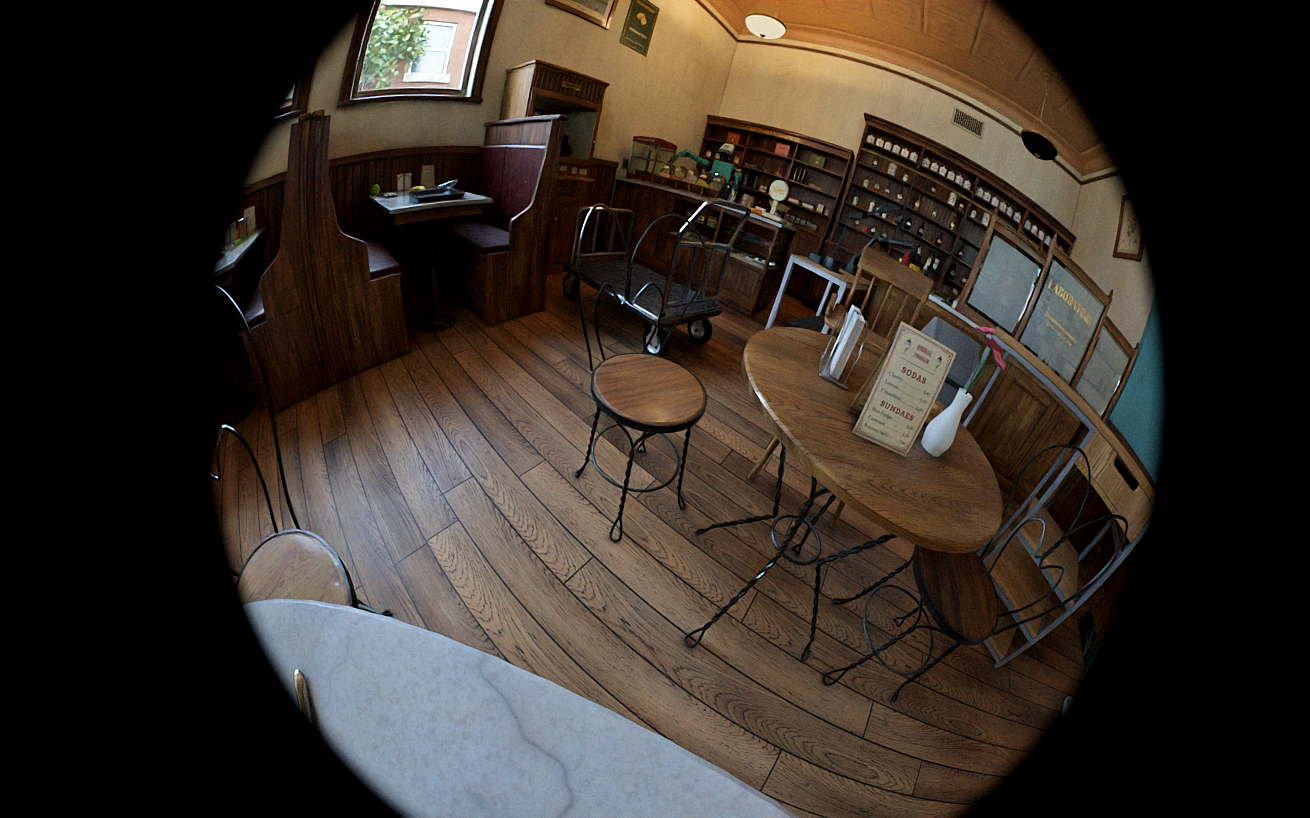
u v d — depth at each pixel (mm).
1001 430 1783
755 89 3687
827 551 1166
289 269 654
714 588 961
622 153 3260
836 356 583
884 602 1001
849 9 1984
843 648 841
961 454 498
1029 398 1581
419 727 89
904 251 3495
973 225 2819
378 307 1162
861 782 464
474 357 1564
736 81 3764
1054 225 1954
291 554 251
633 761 119
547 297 2375
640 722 595
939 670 754
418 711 96
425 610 627
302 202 587
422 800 52
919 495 369
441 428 1141
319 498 673
